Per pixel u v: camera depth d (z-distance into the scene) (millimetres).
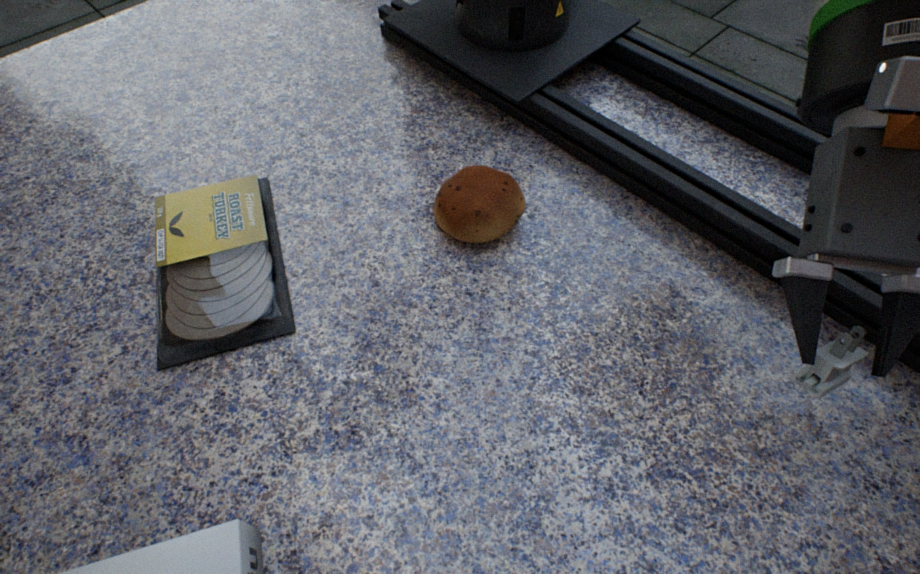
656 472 406
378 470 409
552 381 450
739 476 404
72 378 455
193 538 341
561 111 591
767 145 601
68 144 626
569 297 498
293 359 464
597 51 655
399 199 572
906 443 417
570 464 410
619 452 415
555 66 630
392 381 451
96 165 605
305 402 441
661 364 458
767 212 503
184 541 340
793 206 561
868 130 327
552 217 556
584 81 689
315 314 490
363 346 470
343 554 376
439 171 596
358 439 423
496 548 377
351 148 619
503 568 370
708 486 400
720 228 522
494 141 624
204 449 419
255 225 525
